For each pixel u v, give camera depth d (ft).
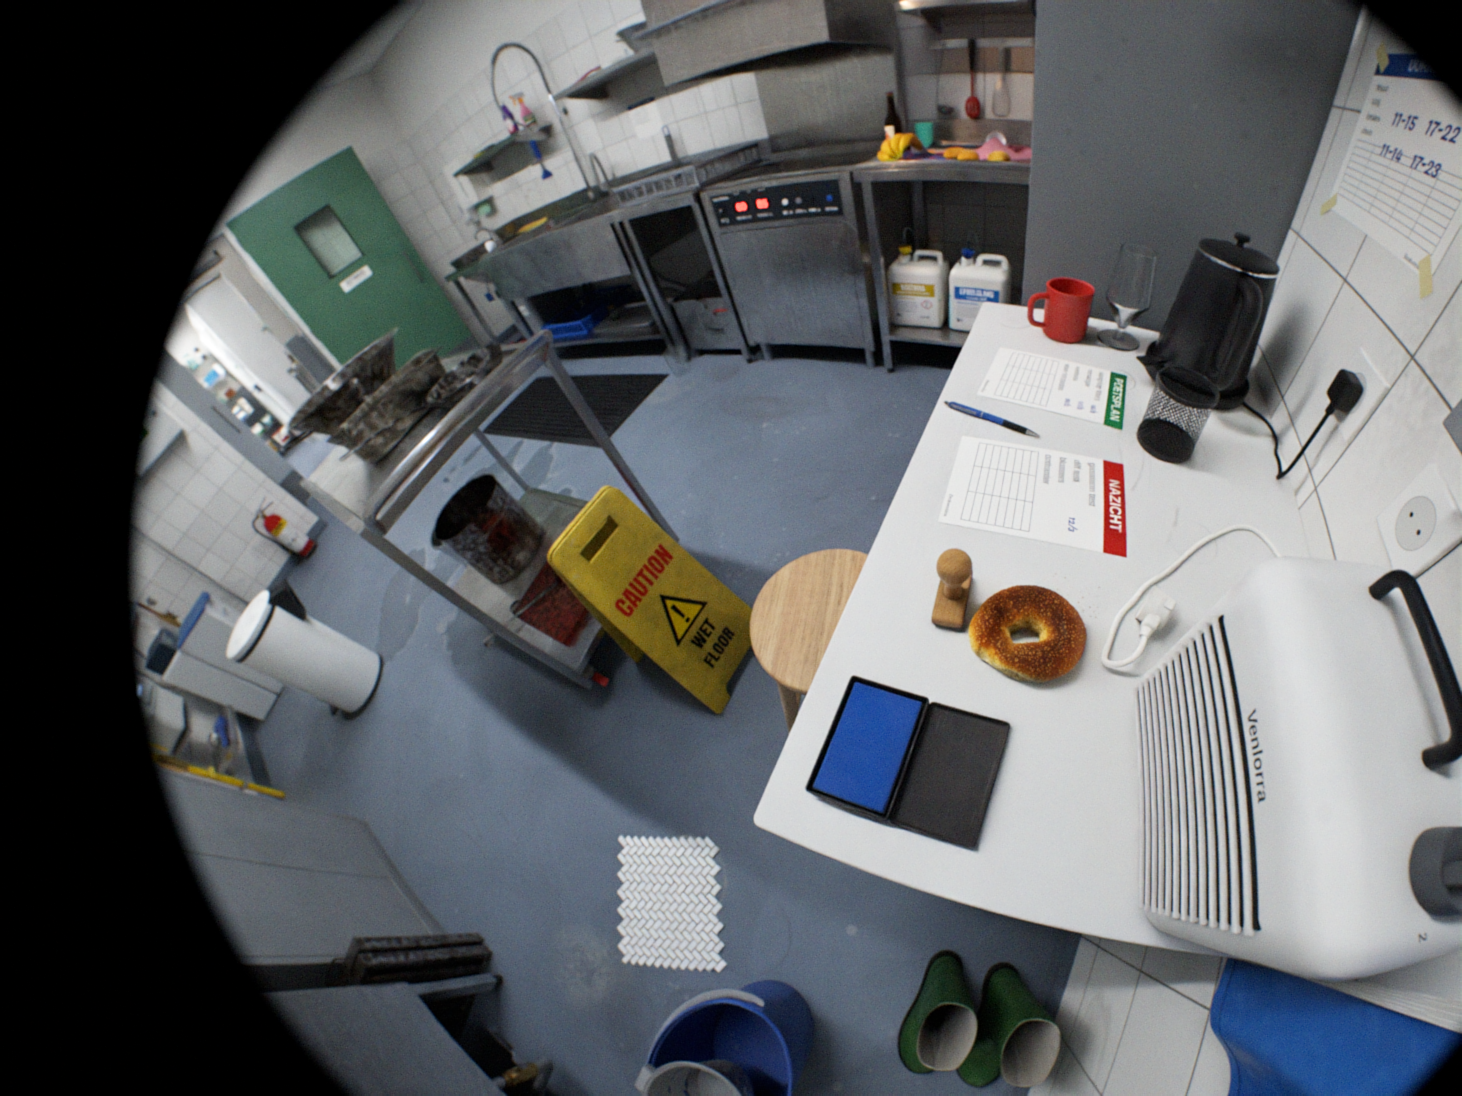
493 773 3.678
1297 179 1.331
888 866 1.058
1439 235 0.647
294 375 9.466
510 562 4.119
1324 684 0.499
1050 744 1.185
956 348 6.654
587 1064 2.189
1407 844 0.344
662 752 3.735
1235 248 1.408
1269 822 0.500
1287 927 0.396
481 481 4.067
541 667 4.337
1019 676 1.275
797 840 1.115
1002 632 1.314
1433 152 0.576
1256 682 0.604
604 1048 2.283
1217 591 1.362
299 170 3.901
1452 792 0.356
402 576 5.561
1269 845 0.485
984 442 1.846
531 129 5.156
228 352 7.039
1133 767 1.112
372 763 3.762
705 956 2.739
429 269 7.828
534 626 3.770
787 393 6.422
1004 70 3.847
